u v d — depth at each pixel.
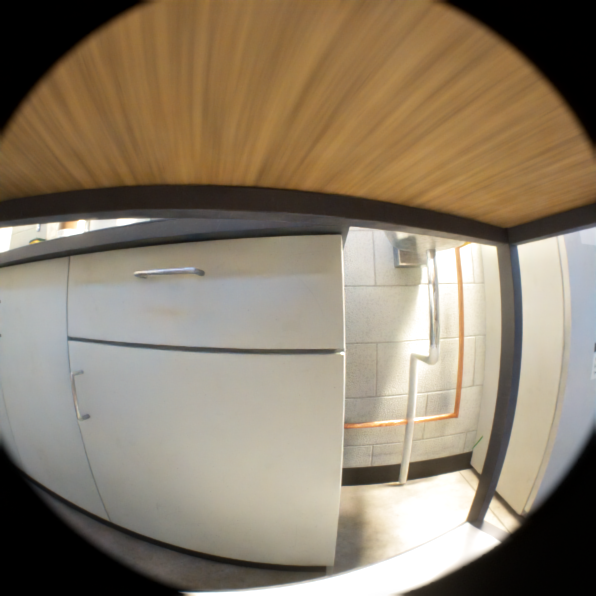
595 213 0.284
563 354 0.515
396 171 0.322
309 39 0.130
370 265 1.048
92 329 0.524
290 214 0.382
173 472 0.482
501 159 0.252
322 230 0.479
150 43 0.115
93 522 0.534
